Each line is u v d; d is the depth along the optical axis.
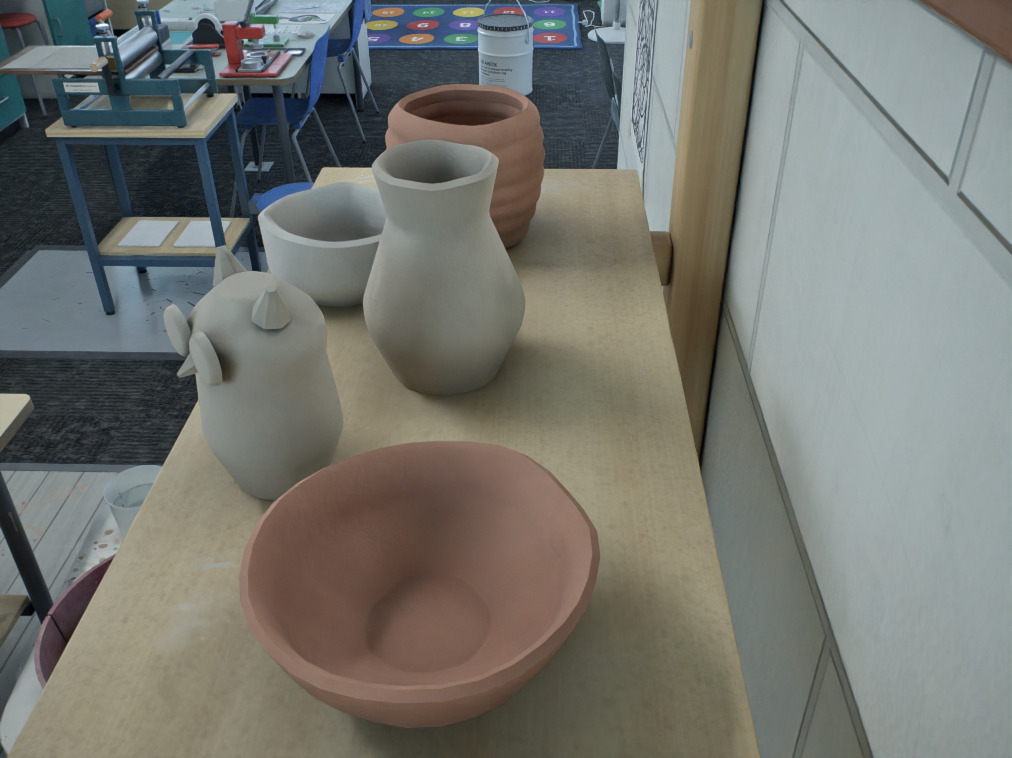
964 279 0.278
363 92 5.543
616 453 0.423
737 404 0.594
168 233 3.434
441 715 0.269
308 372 0.366
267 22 3.907
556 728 0.305
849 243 0.383
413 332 0.428
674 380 0.471
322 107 5.413
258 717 0.309
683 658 0.328
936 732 0.293
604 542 0.376
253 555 0.310
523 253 0.591
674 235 0.625
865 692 0.357
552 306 0.535
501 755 0.297
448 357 0.435
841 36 0.396
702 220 0.605
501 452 0.353
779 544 0.486
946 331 0.290
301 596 0.324
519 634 0.316
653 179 1.057
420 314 0.426
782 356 0.486
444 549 0.354
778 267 0.496
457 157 0.444
